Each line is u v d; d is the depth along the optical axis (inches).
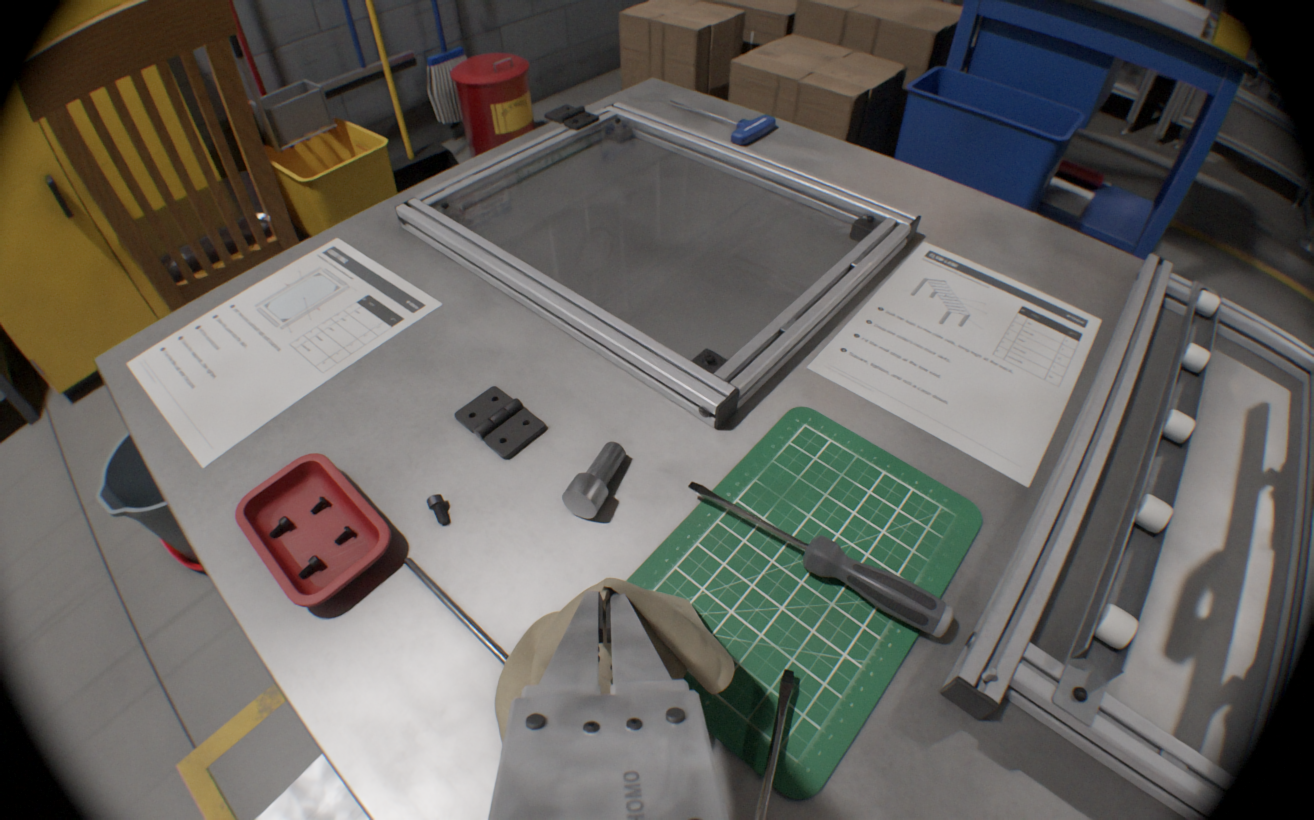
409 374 22.97
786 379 22.52
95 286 62.87
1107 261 27.49
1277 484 18.74
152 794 39.60
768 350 21.87
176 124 61.69
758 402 21.78
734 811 13.41
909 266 27.06
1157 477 17.74
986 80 69.33
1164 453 18.35
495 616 16.67
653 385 22.06
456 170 33.59
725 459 20.13
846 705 14.84
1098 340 23.78
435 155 99.36
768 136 35.80
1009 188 65.99
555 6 110.70
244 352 23.95
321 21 81.87
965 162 67.78
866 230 27.63
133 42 38.69
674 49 86.40
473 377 22.81
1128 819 12.53
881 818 13.16
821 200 30.08
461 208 29.27
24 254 55.05
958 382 22.28
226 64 45.13
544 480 19.67
